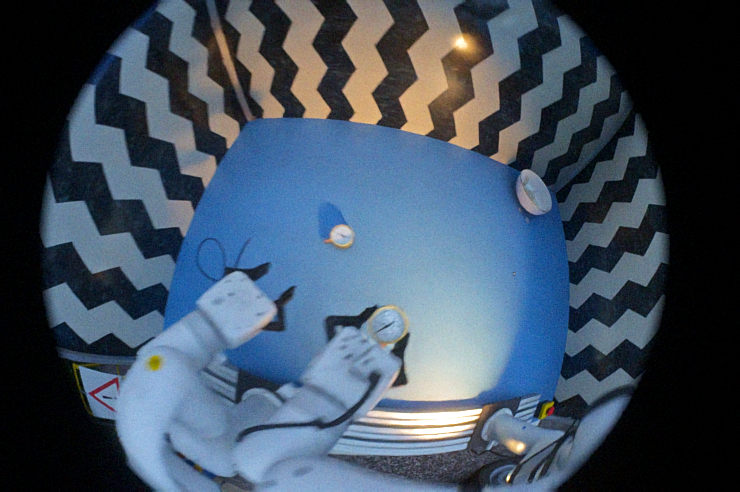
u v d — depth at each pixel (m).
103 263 0.236
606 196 0.333
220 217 0.633
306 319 0.538
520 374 0.463
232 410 0.283
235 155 0.725
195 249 0.594
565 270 0.582
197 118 0.491
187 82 0.355
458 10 0.220
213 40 0.327
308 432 0.138
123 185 0.279
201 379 0.139
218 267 0.577
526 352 0.488
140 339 0.366
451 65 0.428
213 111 0.554
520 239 0.623
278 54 0.478
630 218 0.191
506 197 0.680
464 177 0.698
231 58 0.460
